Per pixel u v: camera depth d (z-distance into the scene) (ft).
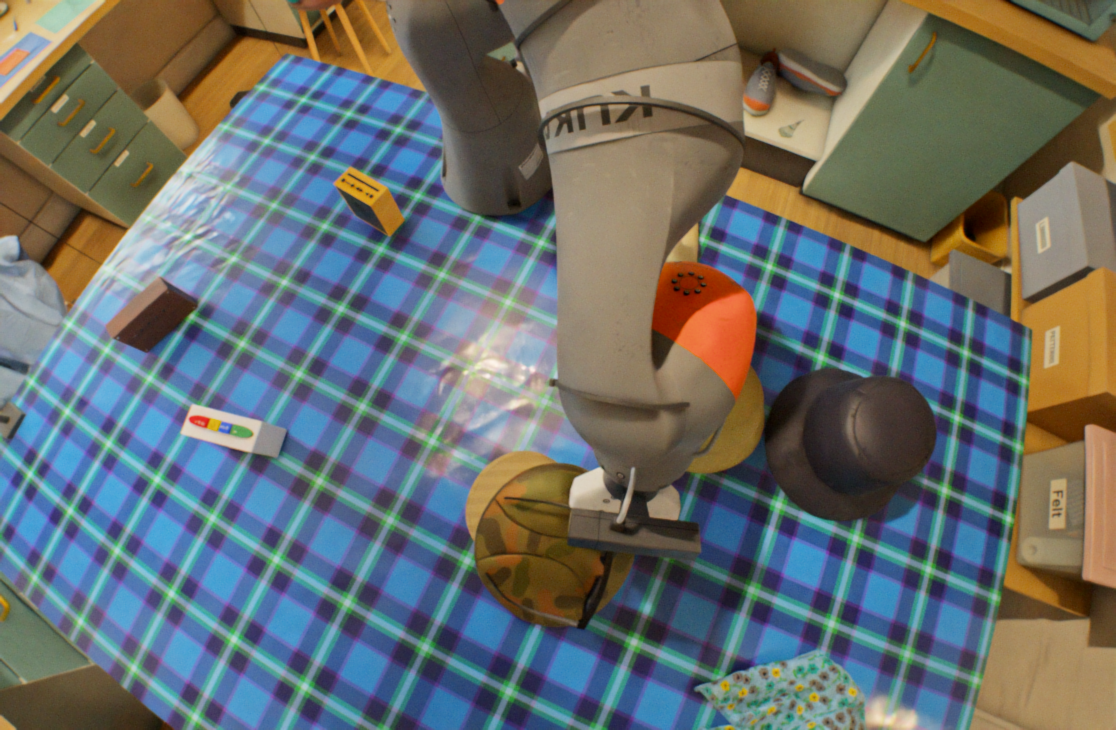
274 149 3.039
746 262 2.732
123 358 2.526
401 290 2.666
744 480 2.314
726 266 2.721
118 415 2.410
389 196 2.571
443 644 2.063
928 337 2.577
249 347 2.549
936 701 1.941
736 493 2.293
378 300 2.645
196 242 2.791
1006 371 2.506
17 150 4.027
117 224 5.815
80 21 3.736
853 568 2.165
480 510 2.224
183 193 2.928
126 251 2.779
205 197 2.911
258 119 3.142
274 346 2.551
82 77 4.082
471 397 2.456
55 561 2.129
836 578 2.151
